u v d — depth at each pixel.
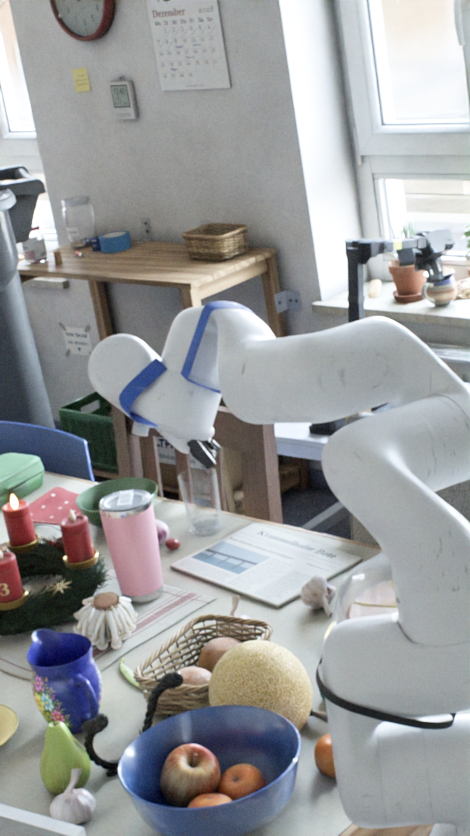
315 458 3.789
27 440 3.306
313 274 4.488
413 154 4.337
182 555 2.652
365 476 1.271
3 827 1.718
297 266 4.522
